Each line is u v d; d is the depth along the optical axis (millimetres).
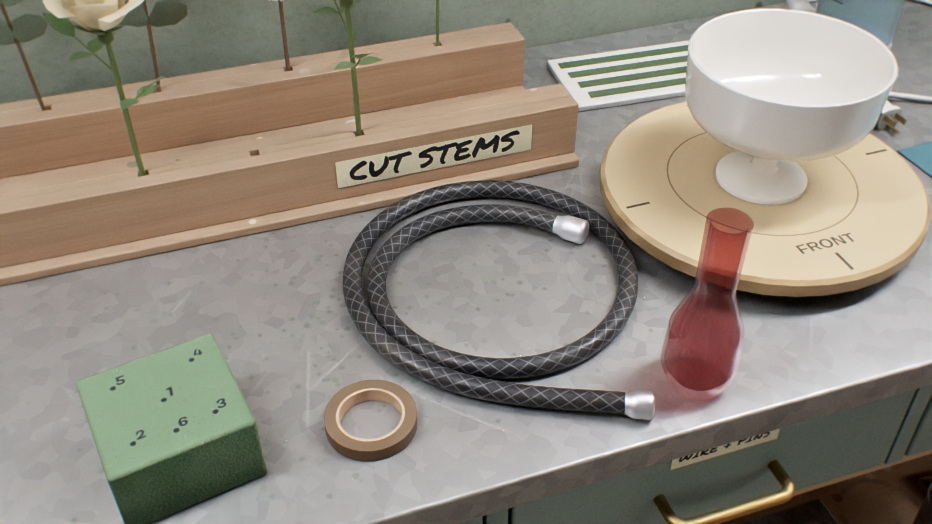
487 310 825
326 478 692
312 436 721
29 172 965
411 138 913
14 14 976
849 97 878
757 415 740
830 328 807
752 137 796
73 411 742
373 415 736
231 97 986
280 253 885
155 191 858
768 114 775
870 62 853
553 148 979
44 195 841
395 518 668
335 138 909
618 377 765
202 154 889
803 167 923
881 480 1514
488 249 888
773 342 794
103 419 658
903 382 782
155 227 881
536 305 830
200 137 1002
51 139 951
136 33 1028
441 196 930
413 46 1048
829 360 778
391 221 903
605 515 797
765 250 828
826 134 781
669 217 864
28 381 766
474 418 733
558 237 901
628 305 806
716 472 813
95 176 862
